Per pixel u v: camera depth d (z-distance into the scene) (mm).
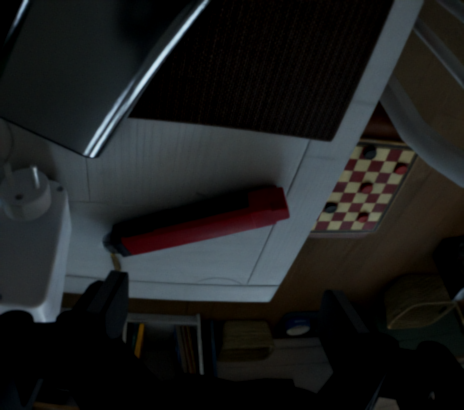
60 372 100
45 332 101
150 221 284
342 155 266
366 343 109
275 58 203
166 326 1992
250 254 347
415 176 1383
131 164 254
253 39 193
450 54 322
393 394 107
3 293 186
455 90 1083
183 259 344
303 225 323
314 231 943
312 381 2278
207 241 327
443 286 1963
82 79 172
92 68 168
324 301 152
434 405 88
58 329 99
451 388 85
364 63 208
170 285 376
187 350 1900
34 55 157
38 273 202
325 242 1650
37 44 153
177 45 170
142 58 168
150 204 286
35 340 96
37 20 144
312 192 293
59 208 239
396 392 106
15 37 148
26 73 163
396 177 822
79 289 371
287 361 2354
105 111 188
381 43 200
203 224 271
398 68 1019
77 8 144
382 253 1778
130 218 295
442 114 1158
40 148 234
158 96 214
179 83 210
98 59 165
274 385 90
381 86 223
